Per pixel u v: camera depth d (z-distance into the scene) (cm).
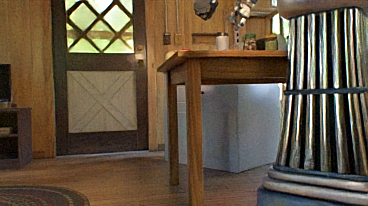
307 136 130.5
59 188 201.6
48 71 318.5
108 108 332.0
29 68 316.6
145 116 339.0
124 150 334.8
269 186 135.8
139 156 311.4
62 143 322.8
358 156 120.1
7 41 312.9
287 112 137.3
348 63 123.9
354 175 119.7
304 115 133.9
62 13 322.6
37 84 318.0
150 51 338.3
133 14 336.8
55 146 321.3
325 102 127.2
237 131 231.3
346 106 125.1
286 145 136.1
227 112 236.7
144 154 322.6
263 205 135.9
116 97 334.4
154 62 339.2
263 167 248.0
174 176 201.6
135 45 336.8
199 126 144.0
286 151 136.2
